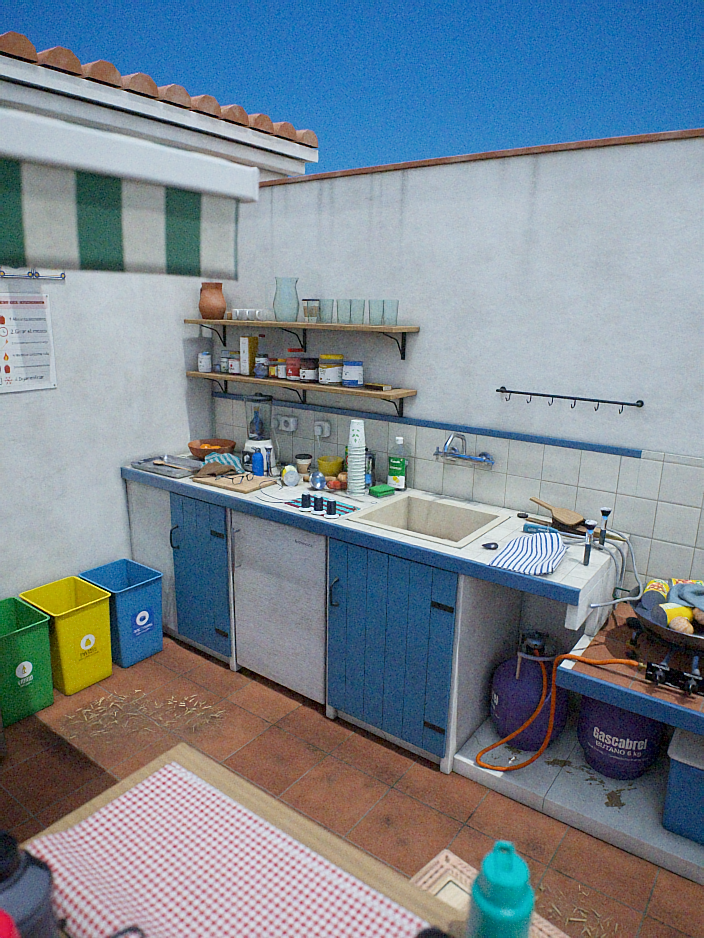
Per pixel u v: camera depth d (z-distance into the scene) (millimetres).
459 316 2668
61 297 2838
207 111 3114
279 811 1256
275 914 1024
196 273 1118
